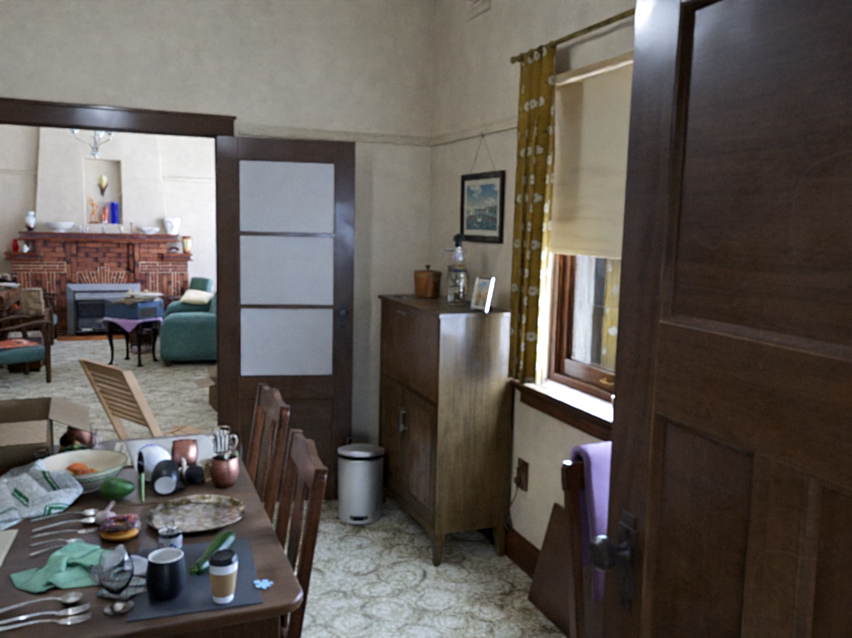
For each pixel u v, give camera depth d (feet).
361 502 13.487
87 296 32.968
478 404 11.899
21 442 7.928
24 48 12.552
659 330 3.773
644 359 3.891
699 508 3.587
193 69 13.494
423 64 14.988
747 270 3.268
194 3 13.374
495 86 12.580
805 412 2.944
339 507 13.746
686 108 3.623
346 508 13.568
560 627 10.179
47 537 6.887
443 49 14.575
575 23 10.342
